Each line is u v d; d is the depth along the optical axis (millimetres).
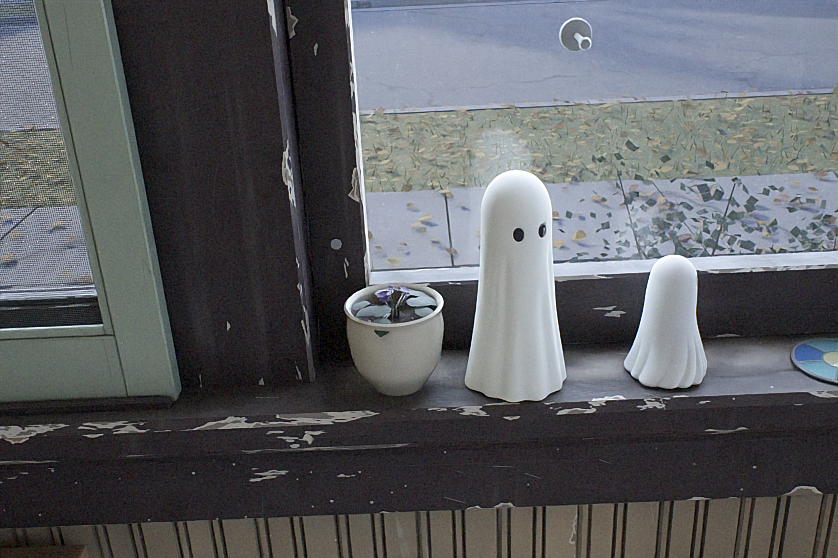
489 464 859
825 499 905
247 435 793
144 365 804
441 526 913
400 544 923
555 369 797
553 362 794
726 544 927
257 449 799
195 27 704
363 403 803
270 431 791
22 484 863
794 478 869
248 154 748
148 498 872
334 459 855
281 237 779
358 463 857
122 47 710
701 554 936
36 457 801
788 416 790
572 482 869
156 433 791
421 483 867
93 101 704
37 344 794
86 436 792
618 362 849
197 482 864
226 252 784
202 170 753
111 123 712
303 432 792
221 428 790
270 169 753
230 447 798
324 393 821
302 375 837
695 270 784
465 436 796
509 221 737
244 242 781
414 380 796
